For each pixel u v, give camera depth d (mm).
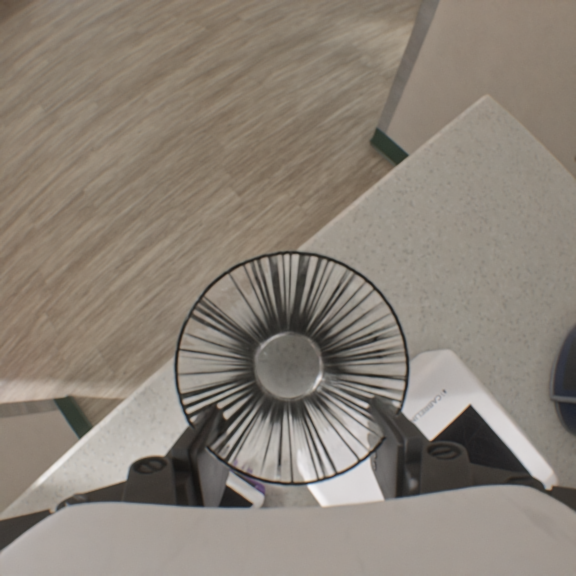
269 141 1296
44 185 1243
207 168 1261
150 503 61
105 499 68
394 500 51
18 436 684
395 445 87
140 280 1150
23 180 1251
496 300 250
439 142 285
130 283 1147
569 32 456
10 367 1056
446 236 262
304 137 1303
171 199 1227
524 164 284
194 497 84
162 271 1159
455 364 190
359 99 1364
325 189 1246
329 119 1330
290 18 1508
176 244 1184
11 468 587
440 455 76
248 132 1306
